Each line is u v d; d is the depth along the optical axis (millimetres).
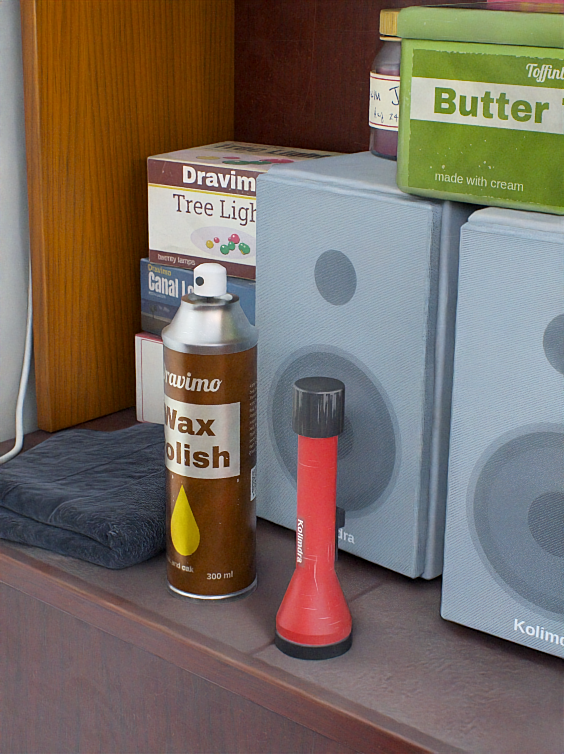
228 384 796
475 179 753
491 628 782
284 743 776
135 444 1006
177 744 840
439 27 741
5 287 1097
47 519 895
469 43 736
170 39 1124
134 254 1144
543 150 725
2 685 955
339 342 852
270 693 756
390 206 800
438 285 803
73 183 1078
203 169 1049
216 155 1084
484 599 780
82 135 1075
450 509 780
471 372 750
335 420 740
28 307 1114
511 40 719
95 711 889
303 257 858
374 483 873
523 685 749
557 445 728
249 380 806
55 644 901
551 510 740
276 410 922
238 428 808
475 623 800
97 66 1071
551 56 710
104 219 1111
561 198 726
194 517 820
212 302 806
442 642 794
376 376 836
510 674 760
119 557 867
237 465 815
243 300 1036
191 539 825
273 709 757
